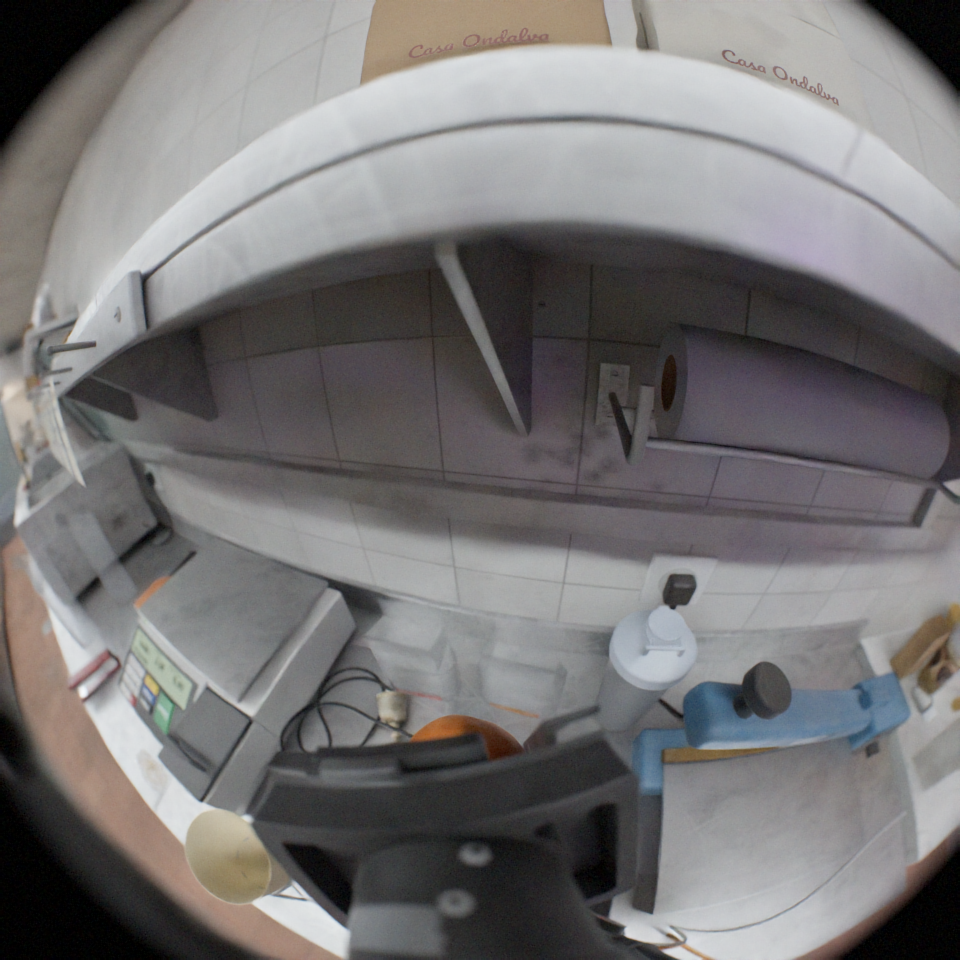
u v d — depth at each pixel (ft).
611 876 0.166
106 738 0.535
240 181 0.167
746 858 0.385
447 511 1.249
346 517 1.511
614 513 1.095
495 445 1.158
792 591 1.150
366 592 1.696
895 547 0.824
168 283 0.228
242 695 0.877
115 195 0.803
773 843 0.387
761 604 1.222
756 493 1.004
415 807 0.171
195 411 1.280
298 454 1.403
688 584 1.121
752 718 0.603
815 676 1.105
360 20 0.393
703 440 0.627
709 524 1.029
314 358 1.152
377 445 1.271
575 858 0.191
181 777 0.501
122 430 1.978
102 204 0.833
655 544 1.199
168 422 1.626
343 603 1.543
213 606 1.229
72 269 1.229
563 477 1.157
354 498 1.337
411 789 0.193
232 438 1.486
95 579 1.496
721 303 0.772
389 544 1.522
